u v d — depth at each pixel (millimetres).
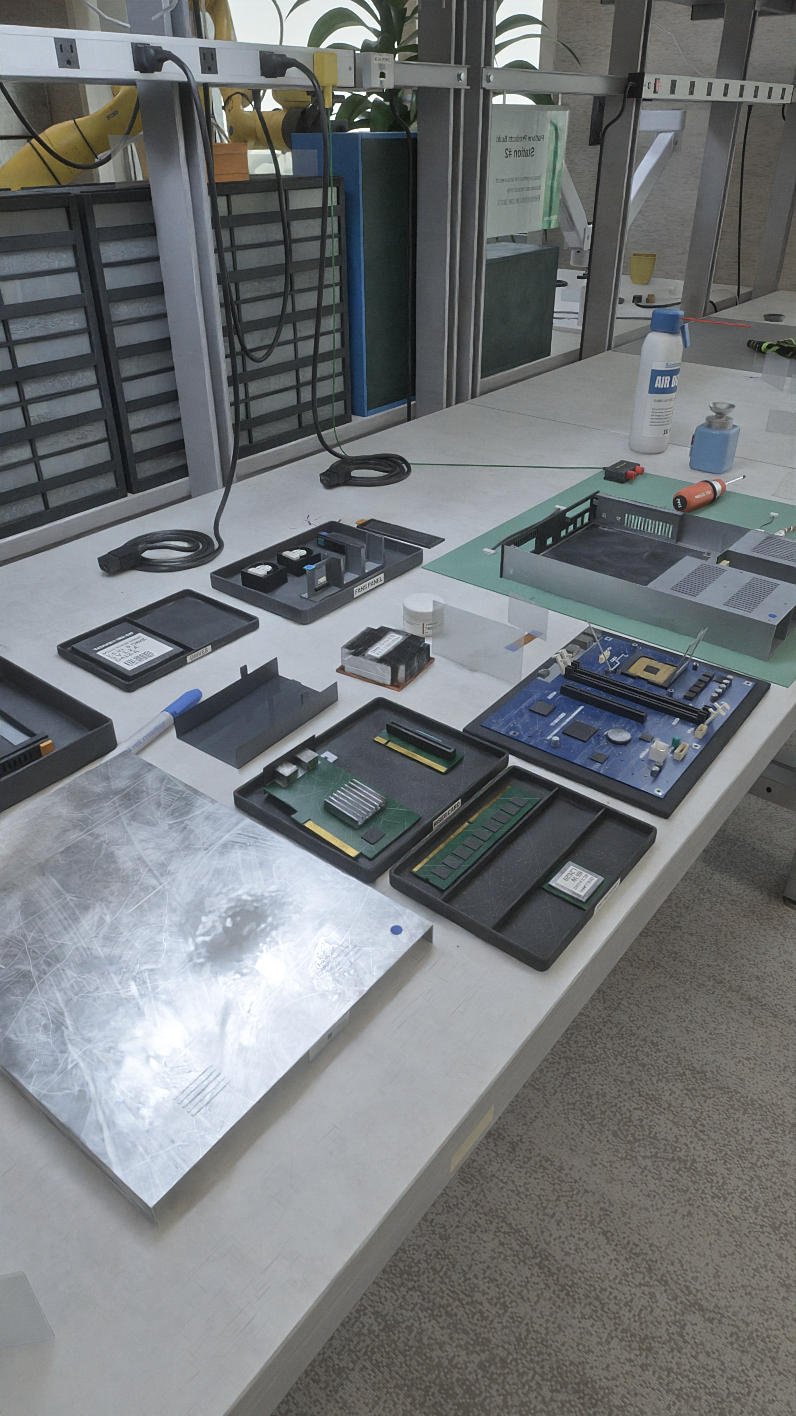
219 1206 465
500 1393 1087
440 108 1496
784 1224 1252
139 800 714
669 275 3439
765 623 911
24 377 1160
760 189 3123
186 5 1077
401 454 1515
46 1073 509
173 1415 389
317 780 744
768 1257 1216
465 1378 1100
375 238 1564
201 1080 504
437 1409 1073
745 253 3240
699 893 1792
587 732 804
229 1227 456
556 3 3261
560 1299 1174
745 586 980
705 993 1586
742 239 3226
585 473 1430
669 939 1691
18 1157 487
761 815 1992
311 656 944
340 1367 1110
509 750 793
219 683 899
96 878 640
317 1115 507
